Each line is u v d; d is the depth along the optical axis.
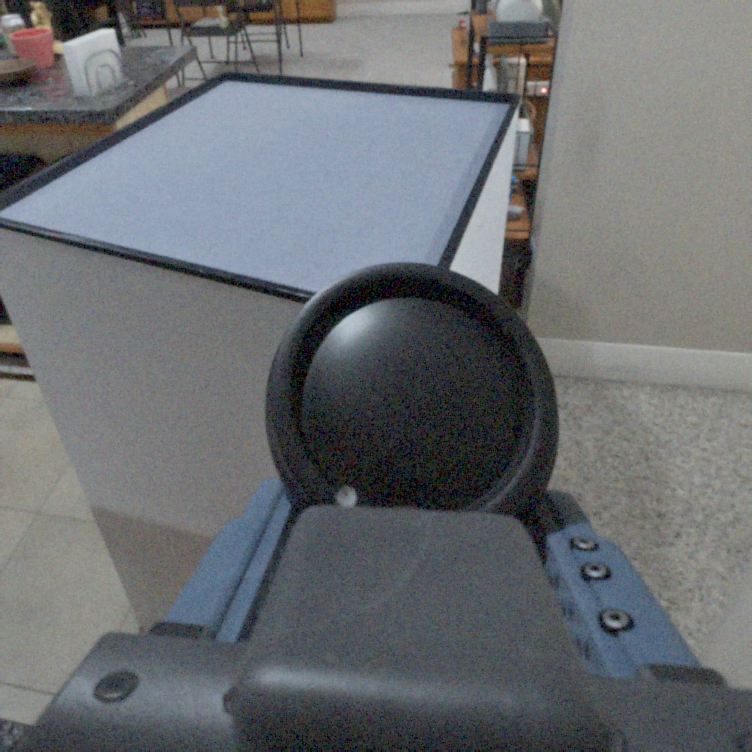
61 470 1.552
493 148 0.767
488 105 0.952
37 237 0.667
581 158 1.391
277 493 0.127
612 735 0.055
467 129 0.872
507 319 0.126
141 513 0.921
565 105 1.336
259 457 0.692
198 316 0.611
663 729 0.056
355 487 0.114
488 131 0.860
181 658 0.067
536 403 0.117
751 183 1.342
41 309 0.747
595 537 0.105
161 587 1.040
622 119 1.327
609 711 0.058
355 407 0.120
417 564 0.054
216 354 0.630
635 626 0.081
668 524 1.314
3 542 1.390
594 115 1.334
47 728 0.058
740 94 1.252
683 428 1.527
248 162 0.825
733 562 1.235
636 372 1.656
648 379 1.660
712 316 1.536
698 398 1.606
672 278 1.503
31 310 0.759
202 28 4.067
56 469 1.555
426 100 0.992
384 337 0.127
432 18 5.829
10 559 1.353
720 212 1.391
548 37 1.397
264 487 0.131
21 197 0.772
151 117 0.981
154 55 1.693
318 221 0.670
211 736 0.057
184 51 1.709
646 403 1.604
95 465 0.909
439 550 0.056
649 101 1.296
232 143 0.887
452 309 0.132
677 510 1.340
